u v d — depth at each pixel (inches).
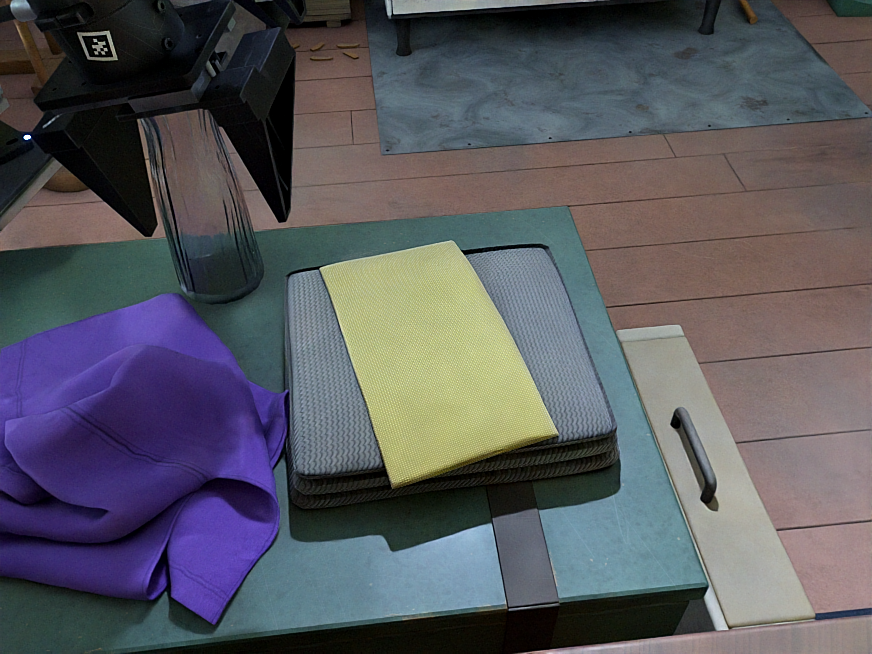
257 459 23.43
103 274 30.57
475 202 65.15
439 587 21.66
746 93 75.85
